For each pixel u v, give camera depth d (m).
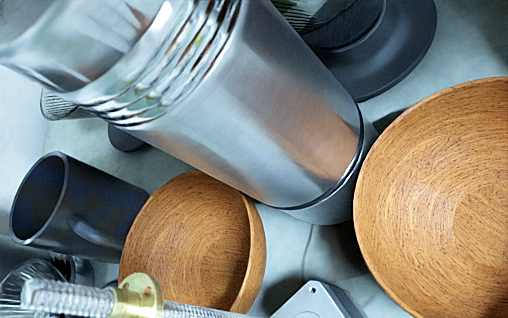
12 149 0.567
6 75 0.599
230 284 0.297
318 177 0.204
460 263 0.214
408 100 0.279
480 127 0.218
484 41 0.263
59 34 0.112
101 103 0.138
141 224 0.316
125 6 0.114
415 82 0.281
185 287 0.313
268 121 0.165
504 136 0.214
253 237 0.244
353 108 0.216
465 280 0.207
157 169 0.411
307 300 0.224
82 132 0.532
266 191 0.205
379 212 0.224
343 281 0.257
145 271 0.314
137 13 0.116
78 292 0.115
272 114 0.164
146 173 0.419
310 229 0.285
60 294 0.111
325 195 0.219
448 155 0.229
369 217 0.218
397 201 0.230
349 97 0.218
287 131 0.174
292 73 0.166
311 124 0.182
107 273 0.396
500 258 0.207
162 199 0.316
